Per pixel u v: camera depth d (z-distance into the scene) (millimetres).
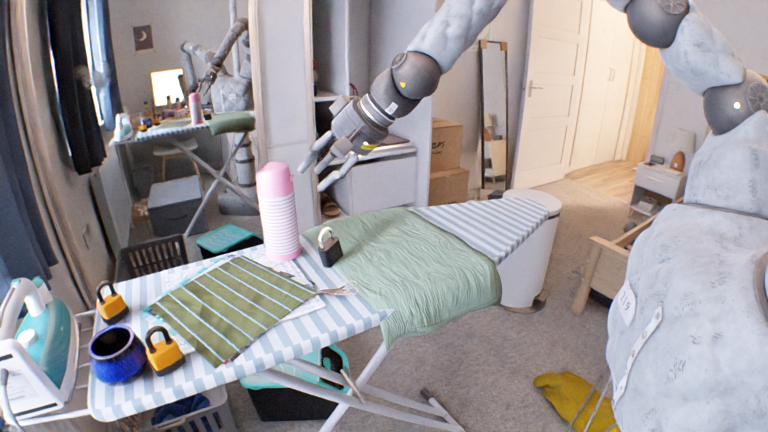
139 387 421
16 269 573
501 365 1596
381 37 2101
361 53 2218
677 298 345
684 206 447
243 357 493
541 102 3280
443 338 1760
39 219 699
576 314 1903
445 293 656
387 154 1976
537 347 1692
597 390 1432
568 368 1560
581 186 3789
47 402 346
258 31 1338
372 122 563
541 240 1755
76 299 1194
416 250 774
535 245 1765
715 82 410
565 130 3679
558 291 2102
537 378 1458
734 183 391
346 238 813
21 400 321
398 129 2193
